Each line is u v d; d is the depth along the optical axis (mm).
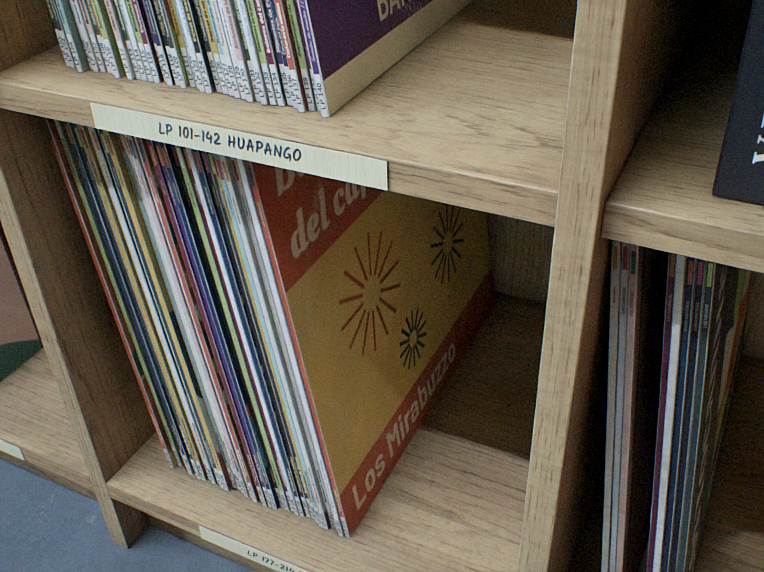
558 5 554
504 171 371
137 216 533
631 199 349
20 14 493
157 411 657
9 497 779
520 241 825
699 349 404
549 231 804
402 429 687
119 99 449
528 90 442
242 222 492
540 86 446
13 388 772
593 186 337
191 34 434
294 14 401
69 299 590
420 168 380
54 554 726
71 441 715
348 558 613
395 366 661
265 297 522
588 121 323
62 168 539
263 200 479
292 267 514
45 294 567
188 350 594
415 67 472
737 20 523
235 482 665
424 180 383
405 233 648
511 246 833
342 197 557
